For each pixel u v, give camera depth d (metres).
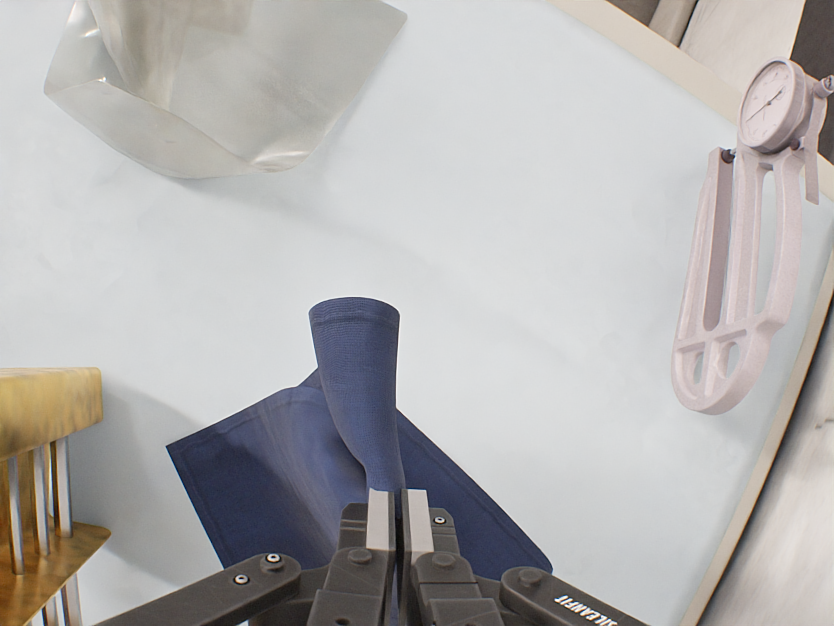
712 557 0.381
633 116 0.406
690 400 0.353
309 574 0.140
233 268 0.357
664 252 0.398
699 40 1.124
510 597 0.131
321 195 0.369
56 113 0.351
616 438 0.380
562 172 0.394
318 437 0.229
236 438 0.342
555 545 0.367
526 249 0.384
